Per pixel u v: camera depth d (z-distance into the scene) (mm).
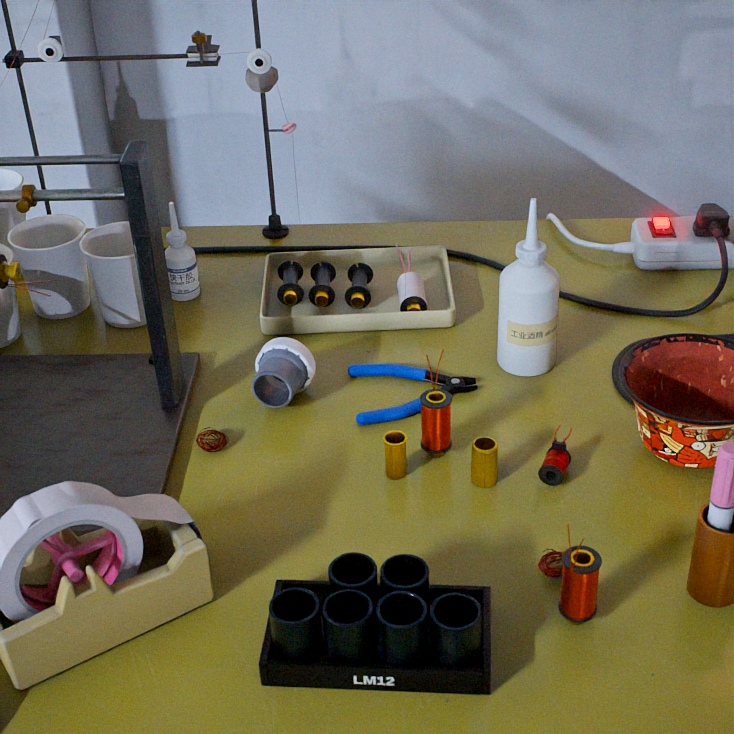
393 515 954
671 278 1252
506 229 1359
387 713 788
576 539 922
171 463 1014
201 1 1784
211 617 867
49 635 803
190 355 1143
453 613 808
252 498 978
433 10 1781
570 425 1044
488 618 825
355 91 1858
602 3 1766
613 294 1229
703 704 784
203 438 1036
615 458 1004
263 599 880
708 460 960
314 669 797
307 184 1953
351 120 1886
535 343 1087
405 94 1858
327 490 983
